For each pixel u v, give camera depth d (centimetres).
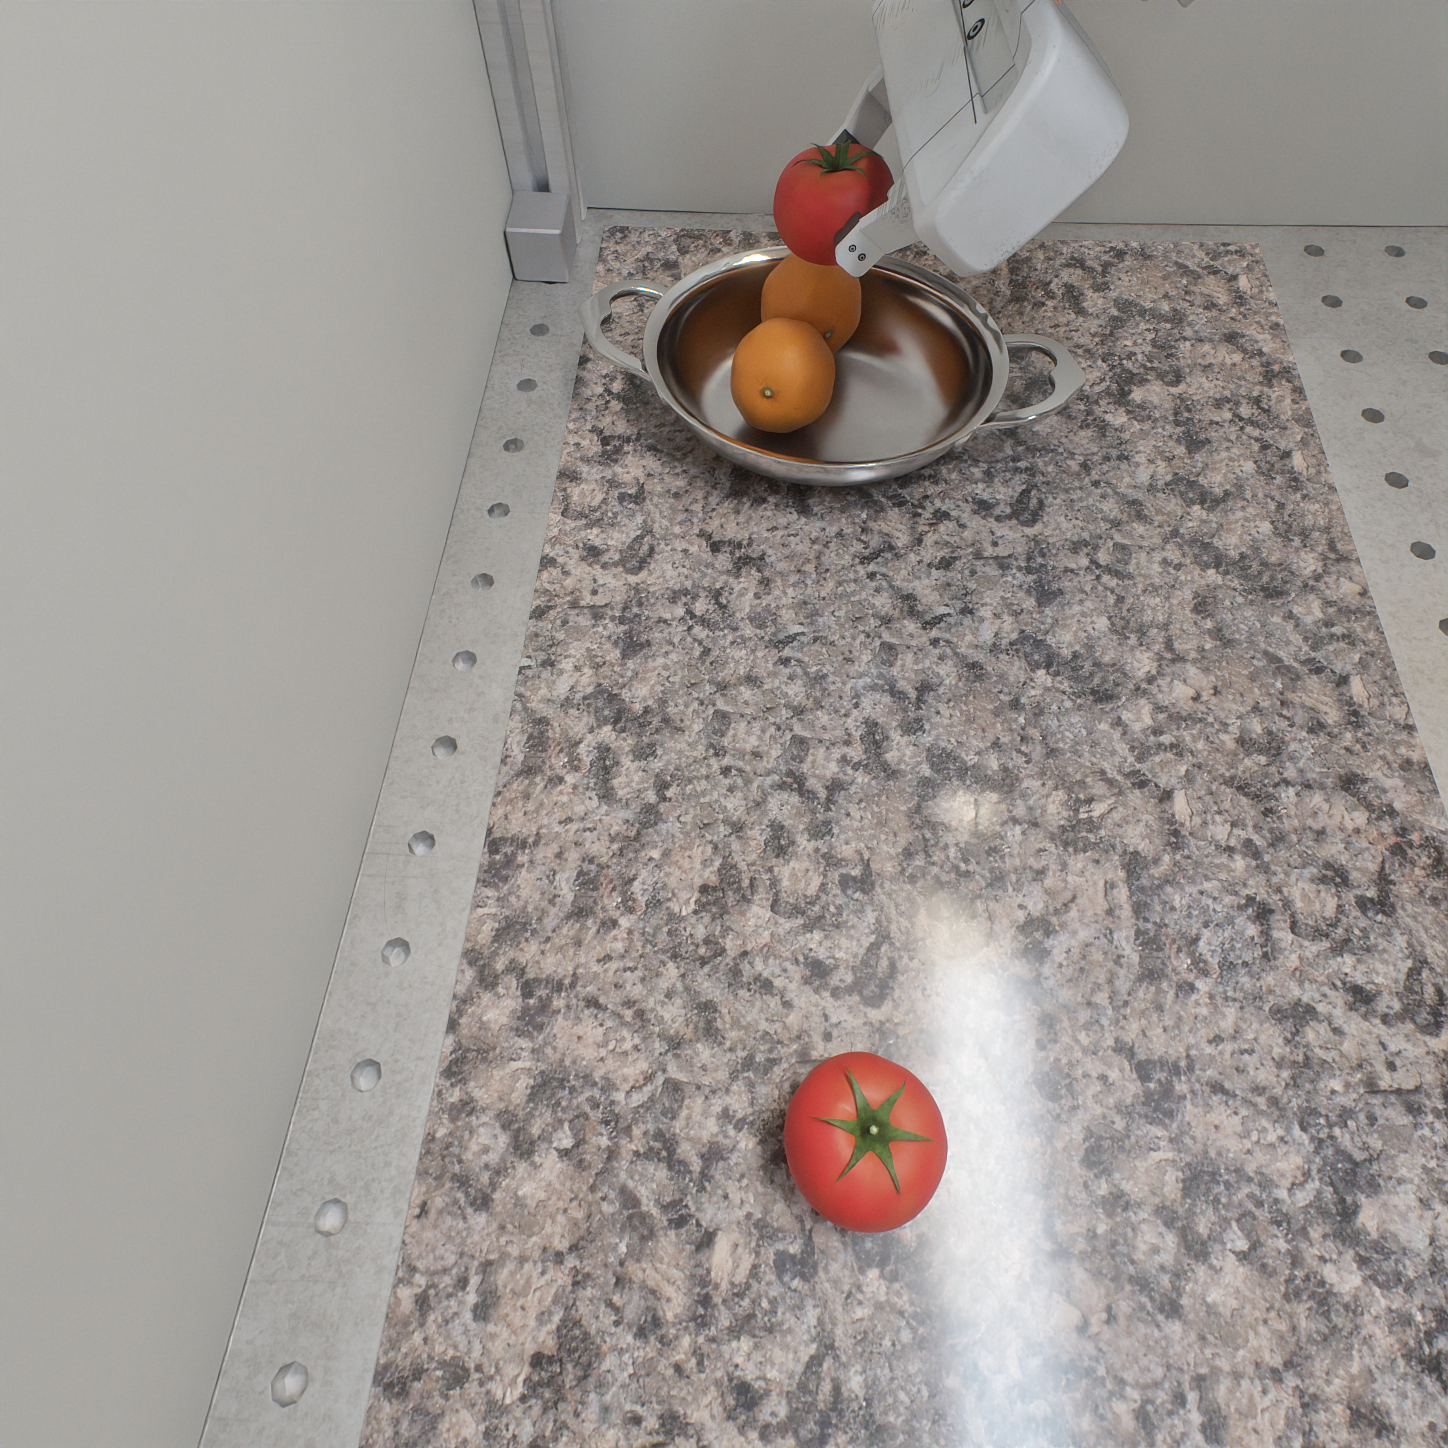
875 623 47.9
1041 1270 34.2
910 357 56.2
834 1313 33.6
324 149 35.6
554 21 54.0
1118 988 39.0
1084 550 50.1
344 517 38.5
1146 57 55.2
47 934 23.6
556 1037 38.1
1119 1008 38.6
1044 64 32.8
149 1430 29.4
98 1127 25.9
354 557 39.6
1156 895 40.9
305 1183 35.9
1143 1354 33.0
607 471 53.0
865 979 39.2
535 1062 37.7
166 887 28.1
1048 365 56.9
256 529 31.9
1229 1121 36.6
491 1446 31.9
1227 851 41.9
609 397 55.9
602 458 53.5
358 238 38.7
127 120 25.1
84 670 24.3
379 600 42.5
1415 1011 38.6
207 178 28.5
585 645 47.3
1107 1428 32.1
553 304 60.3
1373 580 49.4
